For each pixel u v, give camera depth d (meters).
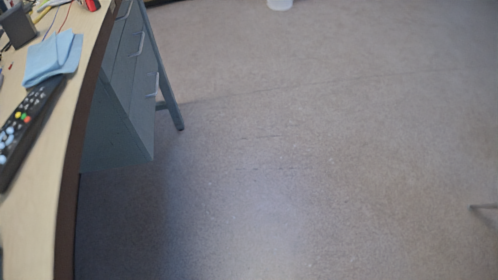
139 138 0.774
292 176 1.282
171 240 1.152
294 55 1.706
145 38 0.947
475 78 1.553
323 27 1.852
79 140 0.354
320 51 1.716
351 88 1.540
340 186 1.238
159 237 1.161
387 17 1.916
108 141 0.758
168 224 1.192
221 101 1.541
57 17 0.511
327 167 1.293
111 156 0.813
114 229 1.184
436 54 1.682
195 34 1.887
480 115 1.388
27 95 0.345
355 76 1.588
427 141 1.325
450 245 1.027
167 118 1.504
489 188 1.141
